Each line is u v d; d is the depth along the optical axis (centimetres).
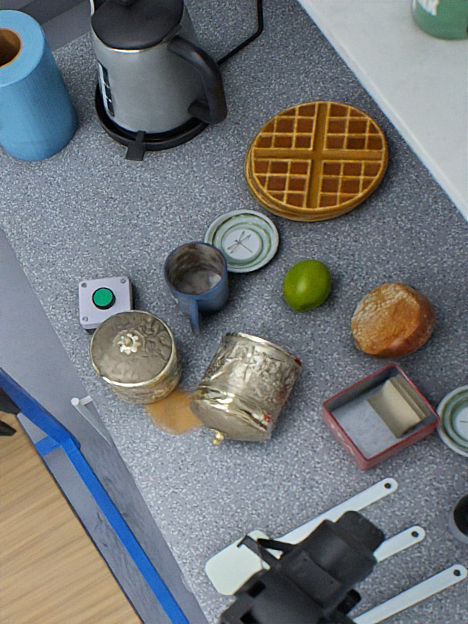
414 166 126.4
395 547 113.2
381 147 124.5
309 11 94.5
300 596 83.2
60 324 134.1
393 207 125.6
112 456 218.7
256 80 136.4
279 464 120.3
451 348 118.5
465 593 110.4
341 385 121.0
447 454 115.2
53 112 133.2
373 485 116.0
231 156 134.1
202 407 115.5
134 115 131.7
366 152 124.9
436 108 86.8
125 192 137.2
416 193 125.3
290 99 134.1
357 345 118.3
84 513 216.7
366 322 117.9
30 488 134.2
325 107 128.4
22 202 141.4
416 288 121.8
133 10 119.3
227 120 135.9
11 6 247.6
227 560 117.5
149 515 212.5
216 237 130.1
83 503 217.4
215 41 140.1
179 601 205.5
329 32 92.4
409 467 116.0
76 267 135.9
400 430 115.5
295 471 119.6
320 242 127.0
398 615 111.7
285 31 137.3
